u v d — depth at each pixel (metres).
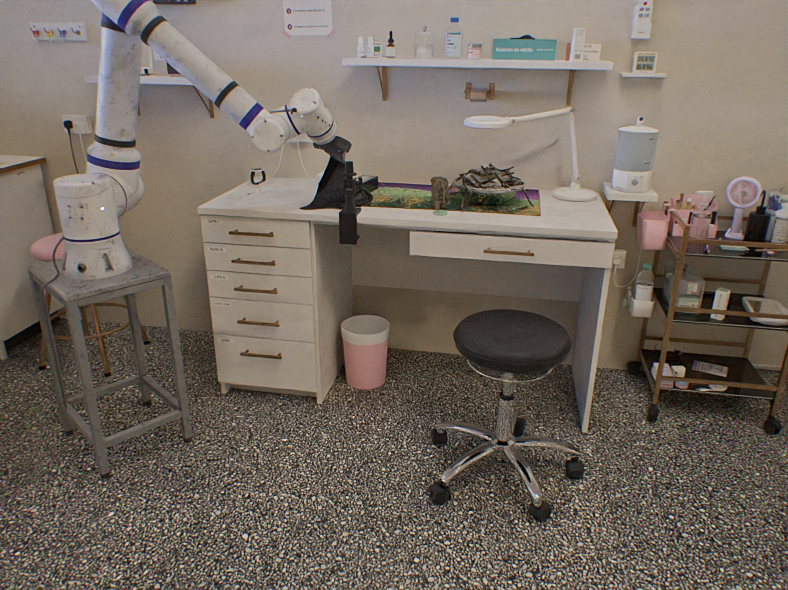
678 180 2.400
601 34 2.264
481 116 2.209
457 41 2.262
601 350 2.709
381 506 1.915
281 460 2.117
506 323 1.902
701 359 2.542
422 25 2.360
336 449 2.177
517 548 1.762
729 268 2.486
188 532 1.807
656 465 2.111
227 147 2.674
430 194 2.402
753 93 2.247
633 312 2.438
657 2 2.197
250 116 1.840
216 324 2.373
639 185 2.265
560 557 1.733
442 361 2.775
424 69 2.416
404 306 2.799
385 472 2.064
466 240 2.078
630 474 2.066
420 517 1.872
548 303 2.674
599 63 2.137
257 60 2.517
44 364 2.671
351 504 1.922
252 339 2.369
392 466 2.093
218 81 1.806
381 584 1.642
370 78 2.465
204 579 1.652
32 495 1.946
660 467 2.102
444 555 1.736
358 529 1.825
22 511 1.880
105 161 1.979
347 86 2.492
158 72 2.608
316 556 1.728
